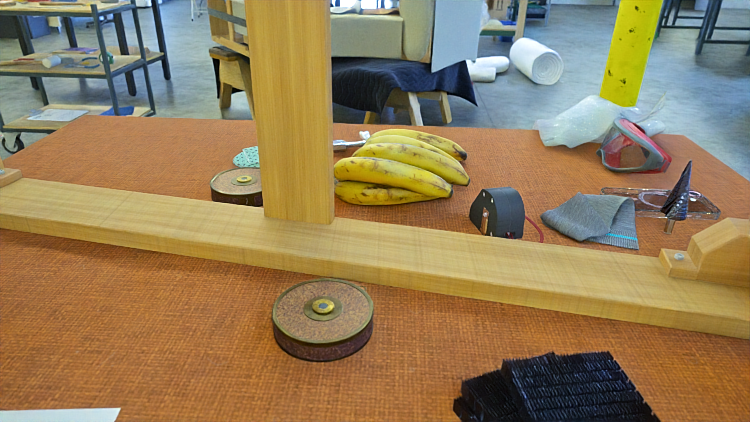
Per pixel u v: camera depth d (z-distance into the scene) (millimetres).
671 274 562
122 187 797
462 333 515
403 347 496
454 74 3944
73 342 494
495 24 6619
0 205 685
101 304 545
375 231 642
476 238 631
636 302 524
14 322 518
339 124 1084
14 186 737
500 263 583
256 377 459
